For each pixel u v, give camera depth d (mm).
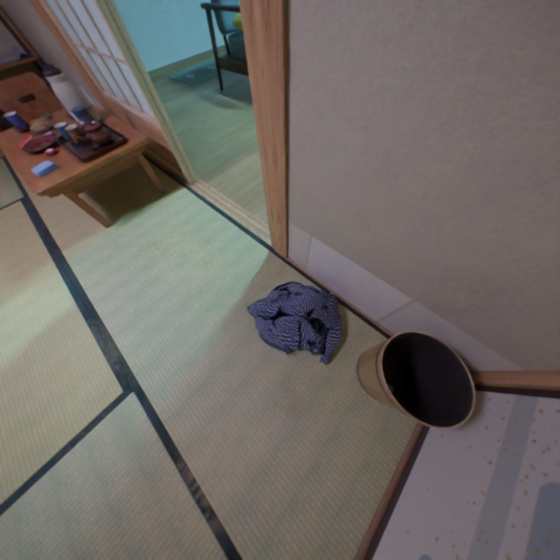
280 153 515
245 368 746
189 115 1868
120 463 628
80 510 580
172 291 930
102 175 1016
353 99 329
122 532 554
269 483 586
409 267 490
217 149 1537
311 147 450
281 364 746
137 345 812
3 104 1377
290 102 411
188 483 596
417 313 587
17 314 915
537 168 244
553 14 178
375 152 362
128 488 598
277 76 381
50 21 1047
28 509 588
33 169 887
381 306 695
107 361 787
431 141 297
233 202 1212
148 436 659
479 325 463
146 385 736
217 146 1559
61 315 900
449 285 445
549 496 311
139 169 1459
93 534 555
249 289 912
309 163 485
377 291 651
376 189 410
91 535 554
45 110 1515
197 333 823
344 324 808
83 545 546
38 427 689
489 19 200
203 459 622
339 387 698
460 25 214
